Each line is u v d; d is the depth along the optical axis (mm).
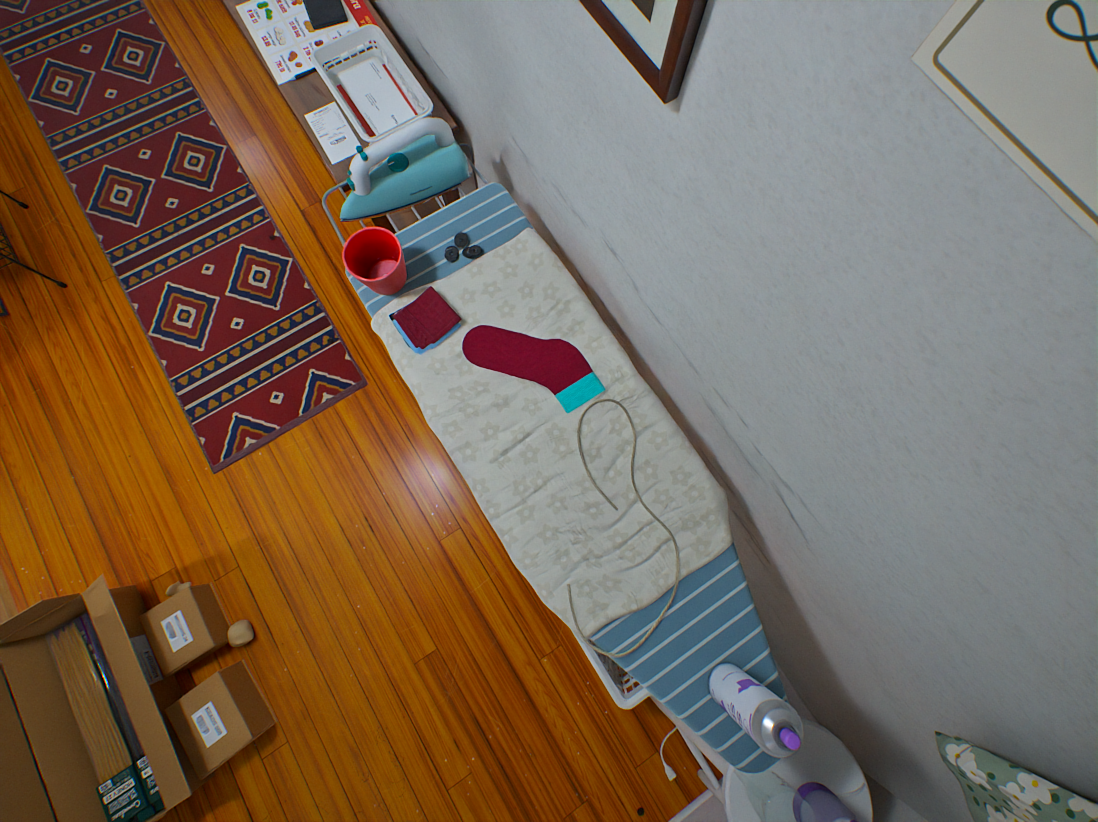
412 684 1658
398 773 1596
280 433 1846
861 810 1074
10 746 1392
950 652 681
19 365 1900
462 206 1074
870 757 1224
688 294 773
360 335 1948
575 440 954
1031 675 569
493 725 1632
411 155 1029
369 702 1643
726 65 474
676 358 943
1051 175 301
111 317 1951
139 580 1724
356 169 965
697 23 471
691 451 955
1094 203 292
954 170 353
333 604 1713
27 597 1707
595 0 562
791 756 1096
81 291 1975
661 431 958
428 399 966
